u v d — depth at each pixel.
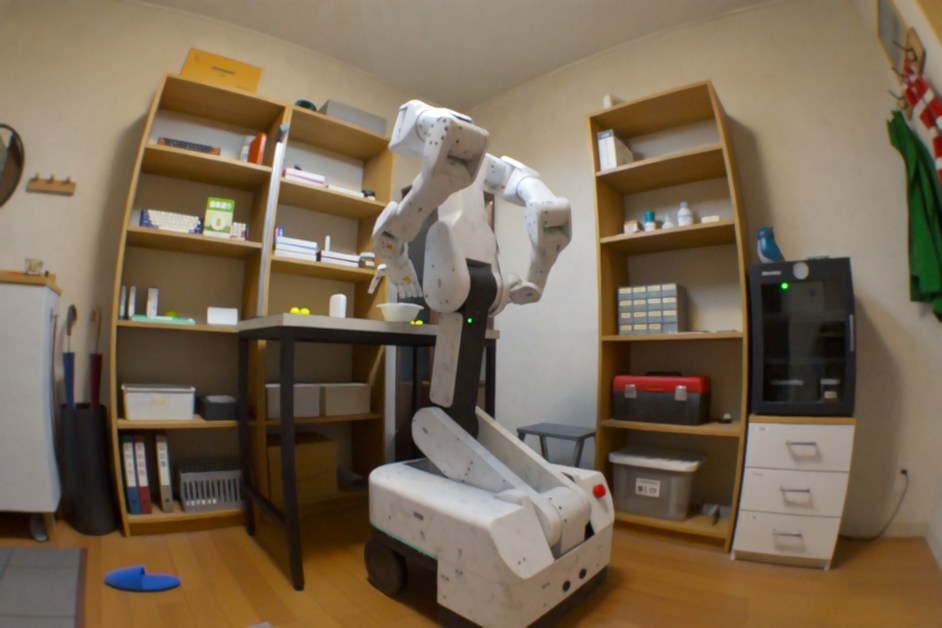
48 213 1.093
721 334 1.287
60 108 1.057
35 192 1.035
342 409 1.837
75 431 1.021
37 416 0.864
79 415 1.037
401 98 2.416
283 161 1.770
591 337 1.992
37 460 0.843
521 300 1.466
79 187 1.188
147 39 1.301
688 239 1.509
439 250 1.176
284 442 1.055
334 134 1.892
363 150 2.086
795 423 1.024
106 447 1.142
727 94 1.473
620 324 1.696
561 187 2.150
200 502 1.326
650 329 1.630
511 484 0.968
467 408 1.232
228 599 0.907
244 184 1.667
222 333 1.616
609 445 1.678
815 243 1.239
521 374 2.285
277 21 1.661
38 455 0.848
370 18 1.739
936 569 0.541
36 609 0.503
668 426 1.419
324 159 2.045
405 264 1.229
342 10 1.655
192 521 1.296
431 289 1.190
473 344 1.216
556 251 1.294
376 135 1.936
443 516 0.896
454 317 1.196
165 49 1.380
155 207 1.447
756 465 1.105
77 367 1.206
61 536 0.906
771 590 0.866
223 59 1.372
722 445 1.485
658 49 1.706
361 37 1.888
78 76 1.088
